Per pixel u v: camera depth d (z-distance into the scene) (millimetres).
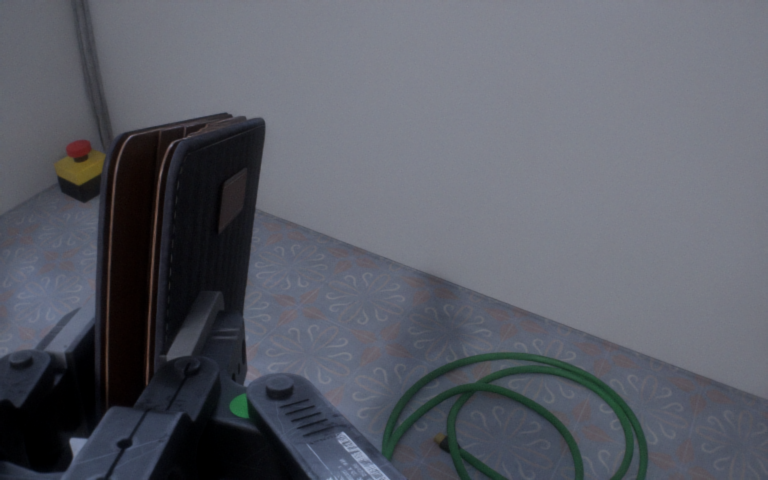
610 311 644
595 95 537
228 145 159
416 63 621
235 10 713
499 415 582
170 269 120
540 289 681
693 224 544
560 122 569
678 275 578
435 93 628
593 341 666
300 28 676
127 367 137
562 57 536
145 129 131
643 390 605
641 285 607
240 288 219
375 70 652
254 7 695
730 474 512
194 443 95
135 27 827
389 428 560
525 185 626
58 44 859
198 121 170
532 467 532
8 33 777
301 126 752
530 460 538
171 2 763
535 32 537
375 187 737
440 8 575
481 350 655
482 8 552
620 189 569
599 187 581
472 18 563
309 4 653
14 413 92
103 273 118
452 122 635
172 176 114
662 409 583
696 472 517
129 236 127
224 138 152
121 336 130
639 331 636
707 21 449
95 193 903
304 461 88
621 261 607
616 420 574
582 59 526
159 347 122
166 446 82
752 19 427
